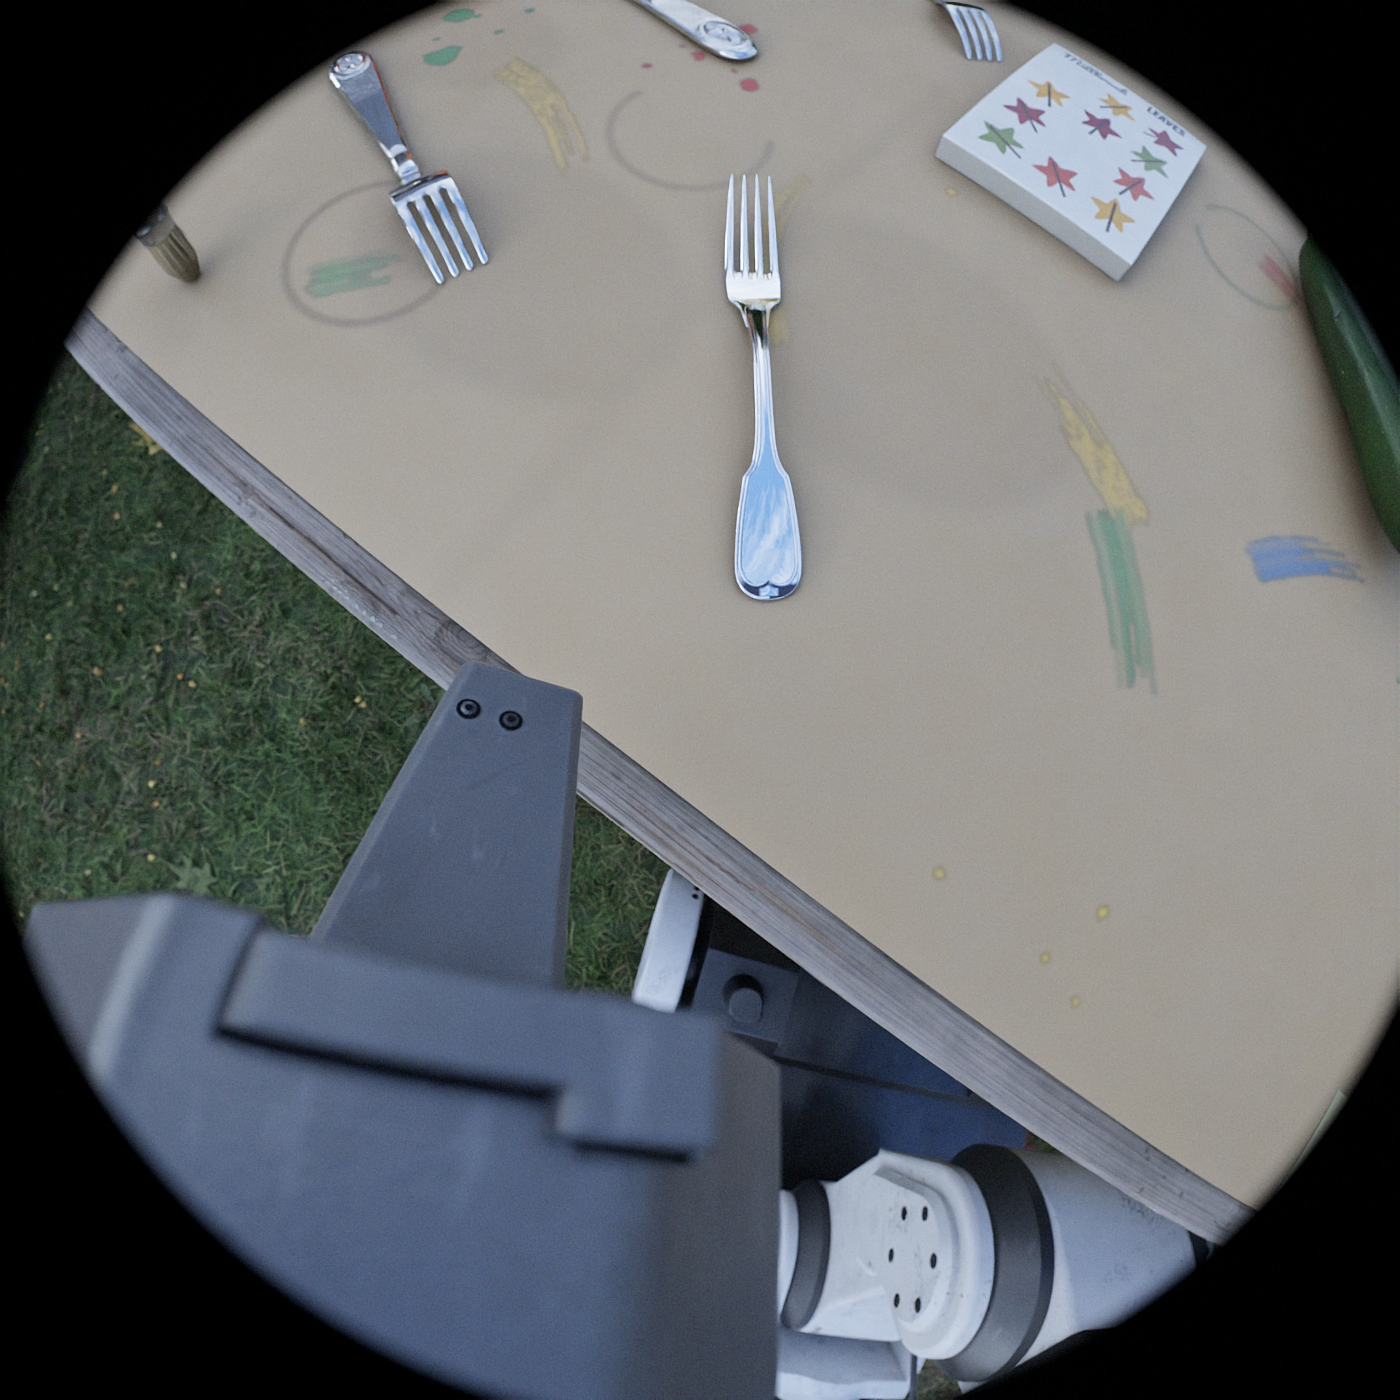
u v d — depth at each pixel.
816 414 0.235
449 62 0.255
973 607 0.227
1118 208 0.252
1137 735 0.225
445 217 0.226
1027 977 0.208
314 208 0.236
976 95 0.273
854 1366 0.547
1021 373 0.245
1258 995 0.212
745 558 0.220
